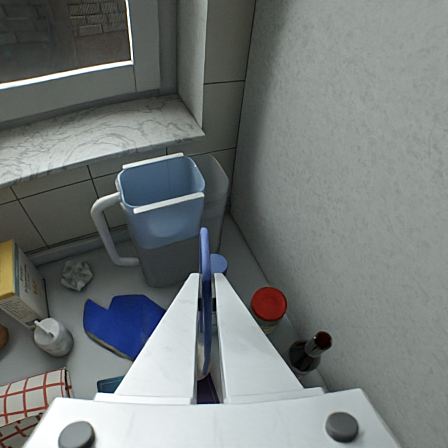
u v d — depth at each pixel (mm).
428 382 261
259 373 83
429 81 191
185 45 477
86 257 604
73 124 501
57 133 479
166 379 79
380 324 322
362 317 353
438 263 229
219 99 484
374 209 292
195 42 427
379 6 206
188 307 128
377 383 345
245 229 668
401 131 232
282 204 479
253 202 587
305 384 479
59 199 493
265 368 86
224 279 164
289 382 79
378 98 244
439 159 205
